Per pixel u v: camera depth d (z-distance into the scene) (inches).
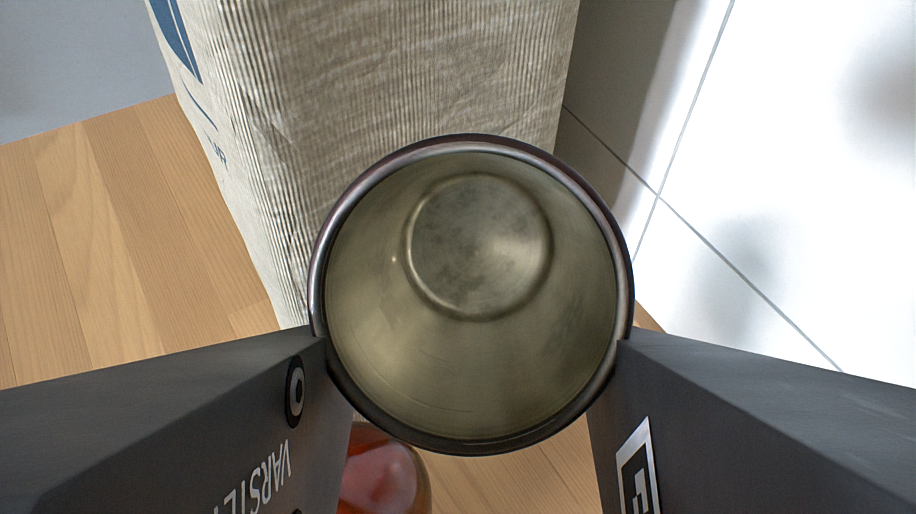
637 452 3.12
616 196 15.06
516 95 9.86
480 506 15.12
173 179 21.25
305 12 7.24
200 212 20.41
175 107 23.45
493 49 9.07
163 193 20.85
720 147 11.77
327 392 3.76
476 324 6.20
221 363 2.78
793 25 9.63
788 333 12.05
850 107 9.34
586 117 14.90
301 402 3.10
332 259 3.77
